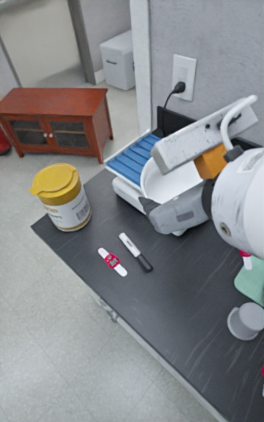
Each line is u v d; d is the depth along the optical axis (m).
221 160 0.206
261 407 0.432
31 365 1.309
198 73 0.708
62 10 2.545
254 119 0.204
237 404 0.438
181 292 0.571
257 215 0.136
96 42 2.864
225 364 0.477
